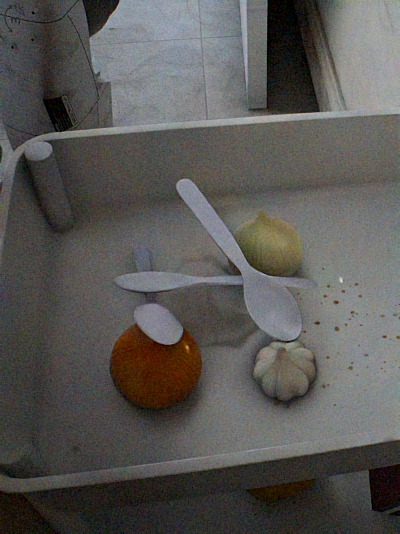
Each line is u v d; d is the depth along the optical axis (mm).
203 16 1728
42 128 621
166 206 600
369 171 636
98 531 613
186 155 573
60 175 540
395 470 674
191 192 528
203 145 571
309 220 614
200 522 665
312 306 556
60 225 561
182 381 462
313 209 623
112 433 464
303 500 695
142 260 550
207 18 1724
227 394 497
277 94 1565
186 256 571
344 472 466
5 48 577
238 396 497
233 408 490
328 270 581
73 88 609
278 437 481
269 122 573
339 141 605
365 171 634
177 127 554
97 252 561
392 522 692
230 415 486
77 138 535
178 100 1511
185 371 464
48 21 561
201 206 524
